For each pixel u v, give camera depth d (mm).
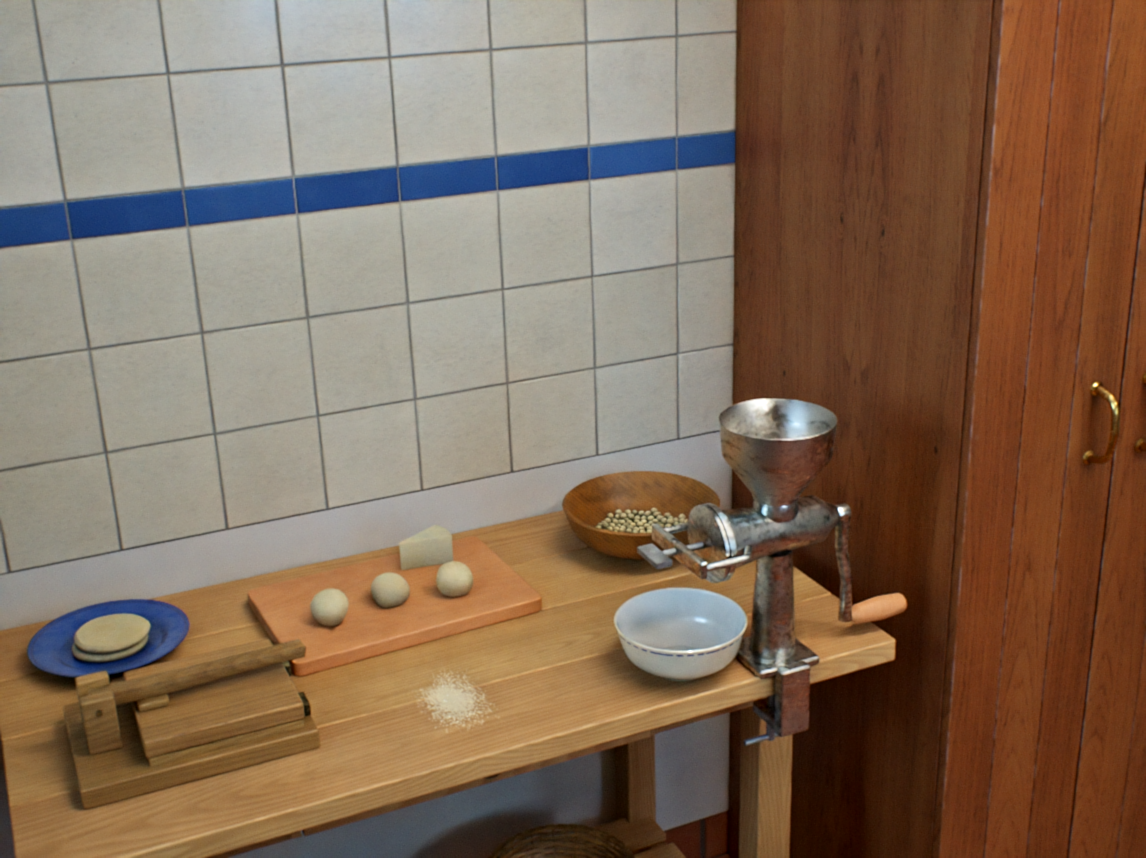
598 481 2190
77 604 1981
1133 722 2112
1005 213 1697
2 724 1712
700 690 1737
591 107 2075
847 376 2018
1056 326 1790
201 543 2031
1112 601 2003
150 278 1883
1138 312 1845
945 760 1963
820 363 2077
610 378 2235
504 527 2211
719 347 2307
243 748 1601
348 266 1994
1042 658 1978
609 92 2080
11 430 1868
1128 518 1962
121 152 1817
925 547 1916
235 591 2029
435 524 2184
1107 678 2052
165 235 1873
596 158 2105
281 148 1902
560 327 2169
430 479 2156
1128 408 1893
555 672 1788
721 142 2187
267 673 1692
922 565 1929
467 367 2123
